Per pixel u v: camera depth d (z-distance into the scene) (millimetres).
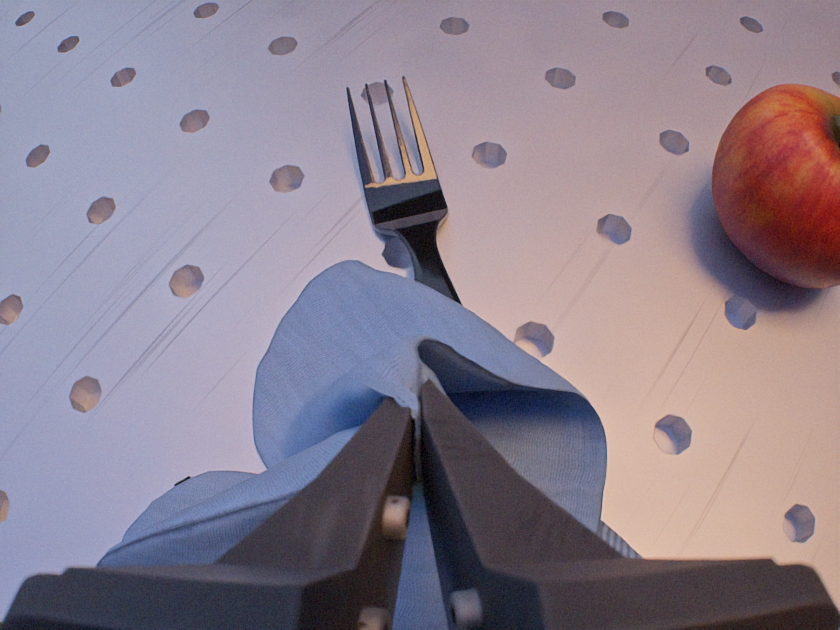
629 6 271
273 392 197
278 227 224
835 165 162
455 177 231
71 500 186
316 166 234
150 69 260
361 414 136
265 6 274
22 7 291
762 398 195
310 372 199
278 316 210
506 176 231
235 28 268
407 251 230
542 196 227
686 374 199
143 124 247
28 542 180
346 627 68
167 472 190
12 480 188
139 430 195
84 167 239
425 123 241
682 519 181
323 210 226
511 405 182
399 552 105
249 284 215
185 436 195
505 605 62
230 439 194
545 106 244
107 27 276
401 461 102
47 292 216
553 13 268
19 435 195
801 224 172
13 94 261
